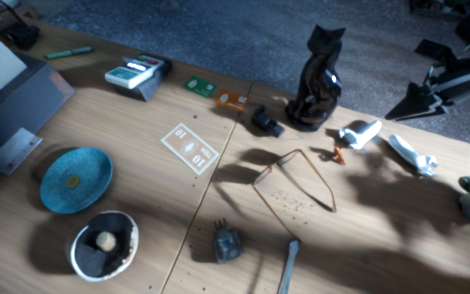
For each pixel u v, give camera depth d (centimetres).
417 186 46.9
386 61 199.8
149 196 45.4
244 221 43.1
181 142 51.7
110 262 36.5
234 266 39.3
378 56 203.4
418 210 44.4
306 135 53.1
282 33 219.5
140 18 230.2
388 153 50.8
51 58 65.9
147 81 56.0
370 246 41.1
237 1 247.7
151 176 47.6
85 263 36.3
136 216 43.5
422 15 236.4
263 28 223.3
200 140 52.0
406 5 245.0
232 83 61.4
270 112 56.4
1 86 45.7
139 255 40.1
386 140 52.5
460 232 42.4
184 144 51.4
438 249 40.9
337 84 41.7
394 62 199.3
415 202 45.2
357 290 37.6
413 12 236.6
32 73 48.4
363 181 47.4
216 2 246.2
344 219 43.4
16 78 47.6
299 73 191.5
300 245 41.1
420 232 42.3
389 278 38.5
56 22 225.9
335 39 35.9
